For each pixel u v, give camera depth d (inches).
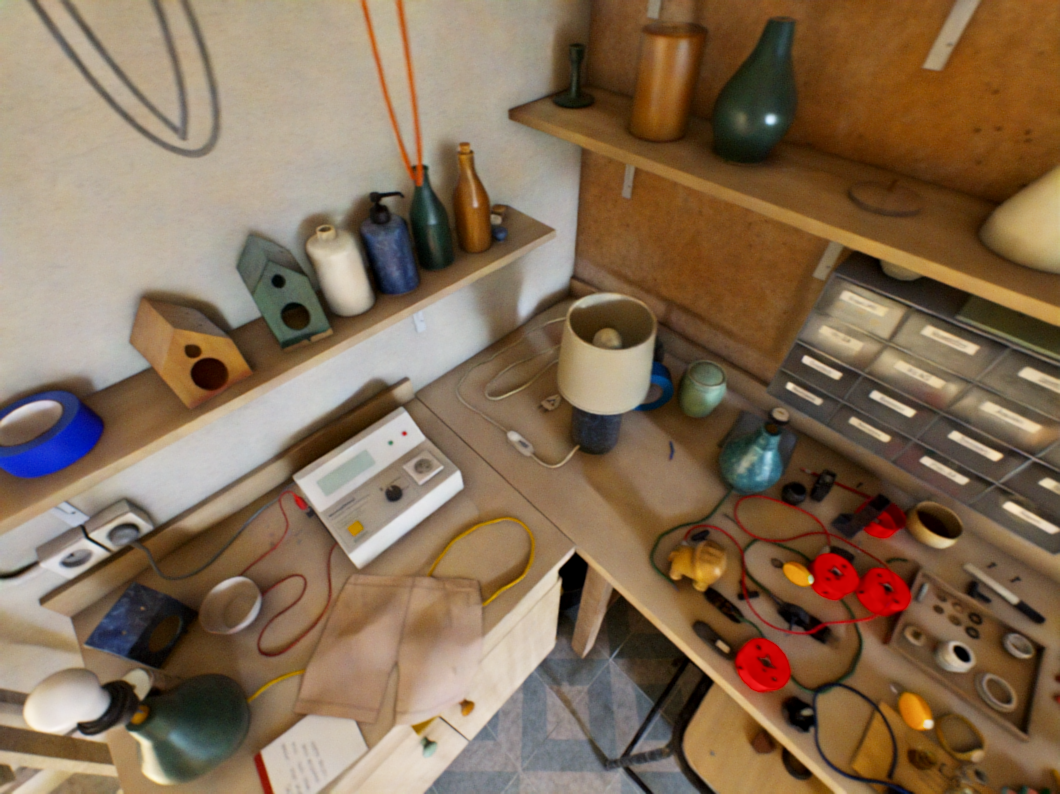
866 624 34.22
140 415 27.25
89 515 32.39
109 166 23.61
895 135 29.59
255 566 37.22
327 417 42.90
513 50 36.06
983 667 32.19
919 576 35.65
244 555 37.82
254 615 33.46
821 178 29.78
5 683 34.73
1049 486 28.46
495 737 58.53
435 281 35.92
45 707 19.14
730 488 40.78
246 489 39.82
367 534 35.56
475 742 58.21
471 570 36.95
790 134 33.70
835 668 32.35
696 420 46.83
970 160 27.75
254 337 31.73
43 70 20.48
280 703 31.12
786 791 35.26
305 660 32.80
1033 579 36.32
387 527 36.18
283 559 37.59
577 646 62.32
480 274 37.25
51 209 22.98
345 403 43.53
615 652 64.80
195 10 22.77
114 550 33.42
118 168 23.88
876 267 31.10
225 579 36.55
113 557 34.93
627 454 44.16
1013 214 23.16
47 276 24.20
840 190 28.67
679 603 35.24
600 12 38.78
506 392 49.41
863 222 26.11
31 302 24.31
